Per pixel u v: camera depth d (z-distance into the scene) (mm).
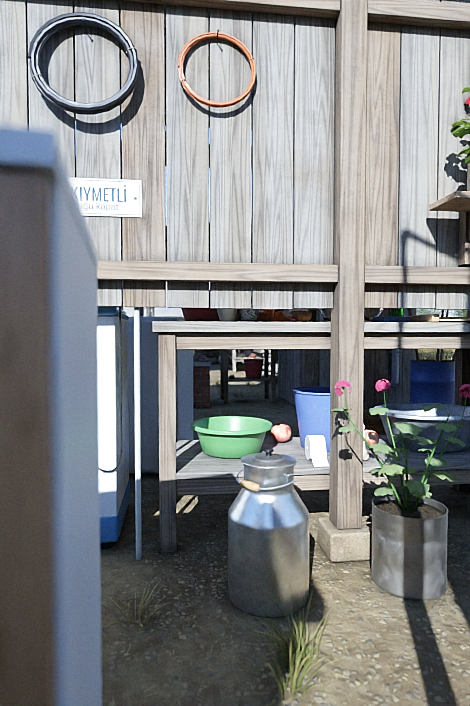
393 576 1365
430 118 1630
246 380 5305
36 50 1426
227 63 1540
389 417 1967
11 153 272
